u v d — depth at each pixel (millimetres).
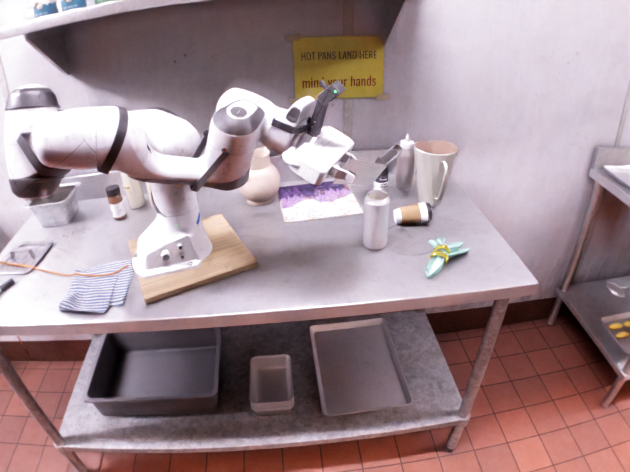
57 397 1748
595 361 1855
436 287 1013
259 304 978
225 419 1427
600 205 1762
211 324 962
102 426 1374
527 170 1626
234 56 1282
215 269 1066
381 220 1092
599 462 1407
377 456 1545
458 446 1557
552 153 1592
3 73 1177
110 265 1114
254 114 772
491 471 1448
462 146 1541
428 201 1341
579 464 1416
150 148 741
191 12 1187
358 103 1414
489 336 1165
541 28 1306
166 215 1016
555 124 1521
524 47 1343
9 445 1499
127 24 1175
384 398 1492
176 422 1409
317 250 1158
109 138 641
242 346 1726
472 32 1305
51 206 1256
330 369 1616
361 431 1380
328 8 1229
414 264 1093
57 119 606
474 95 1433
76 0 953
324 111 805
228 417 1434
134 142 674
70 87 1254
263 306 971
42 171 642
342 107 1417
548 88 1436
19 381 1104
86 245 1207
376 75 1362
